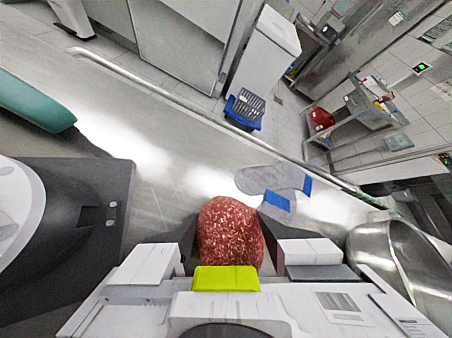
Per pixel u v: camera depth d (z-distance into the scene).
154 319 0.060
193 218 0.139
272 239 0.096
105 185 0.131
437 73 1.343
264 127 1.845
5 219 0.053
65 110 0.111
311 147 1.959
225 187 0.201
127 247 0.129
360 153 1.639
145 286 0.067
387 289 0.060
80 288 0.098
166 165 0.180
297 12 2.243
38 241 0.068
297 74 2.871
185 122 0.227
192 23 1.061
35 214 0.065
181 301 0.051
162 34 1.190
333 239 0.241
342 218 0.277
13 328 0.089
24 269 0.068
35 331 0.091
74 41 1.239
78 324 0.060
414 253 0.228
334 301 0.059
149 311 0.063
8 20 1.077
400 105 1.516
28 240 0.063
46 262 0.080
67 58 0.193
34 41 0.185
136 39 1.290
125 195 0.134
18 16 1.128
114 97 0.195
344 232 0.261
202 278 0.057
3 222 0.052
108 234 0.116
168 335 0.050
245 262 0.116
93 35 1.328
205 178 0.195
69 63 0.191
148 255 0.085
